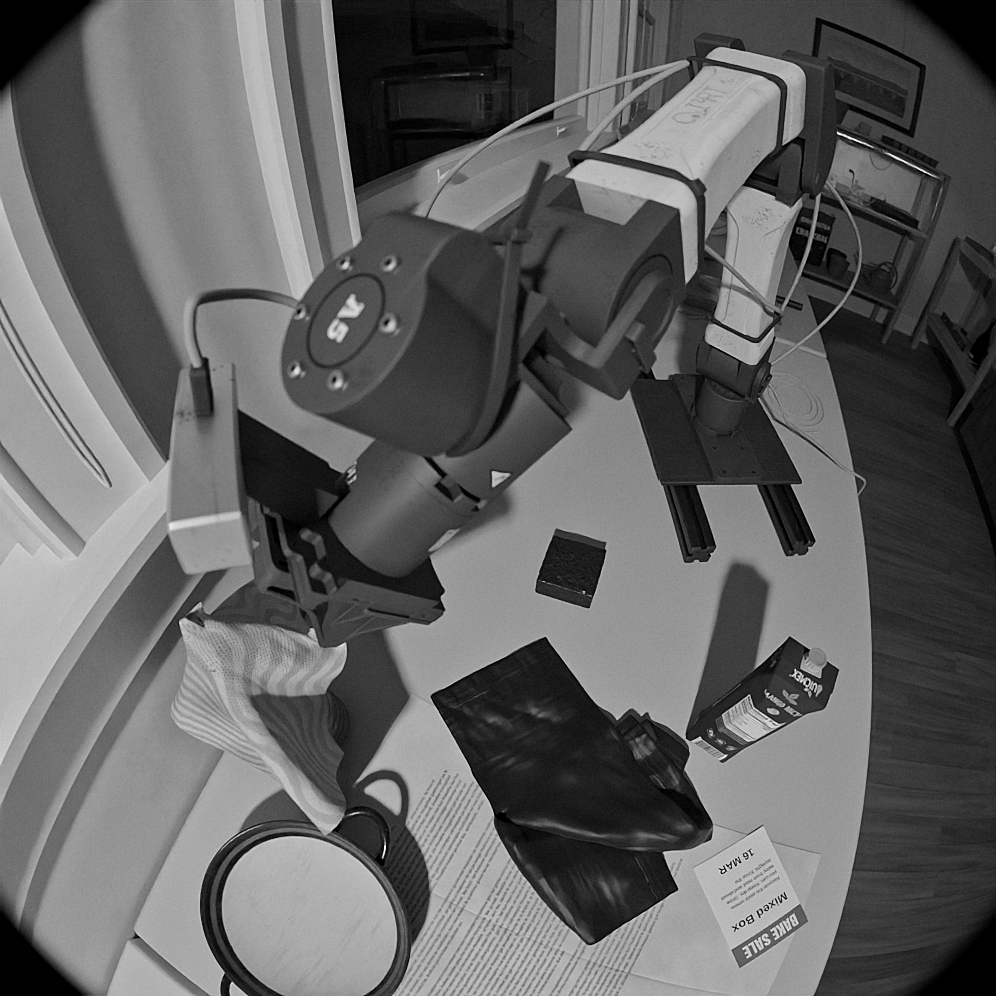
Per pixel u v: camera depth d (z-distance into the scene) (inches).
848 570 19.11
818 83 6.64
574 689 16.31
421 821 13.37
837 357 84.35
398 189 19.03
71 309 6.05
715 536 20.59
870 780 35.04
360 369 4.69
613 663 17.01
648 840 12.11
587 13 31.10
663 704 15.89
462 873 12.26
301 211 10.83
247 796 13.44
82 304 6.79
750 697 11.46
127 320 8.02
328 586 7.04
